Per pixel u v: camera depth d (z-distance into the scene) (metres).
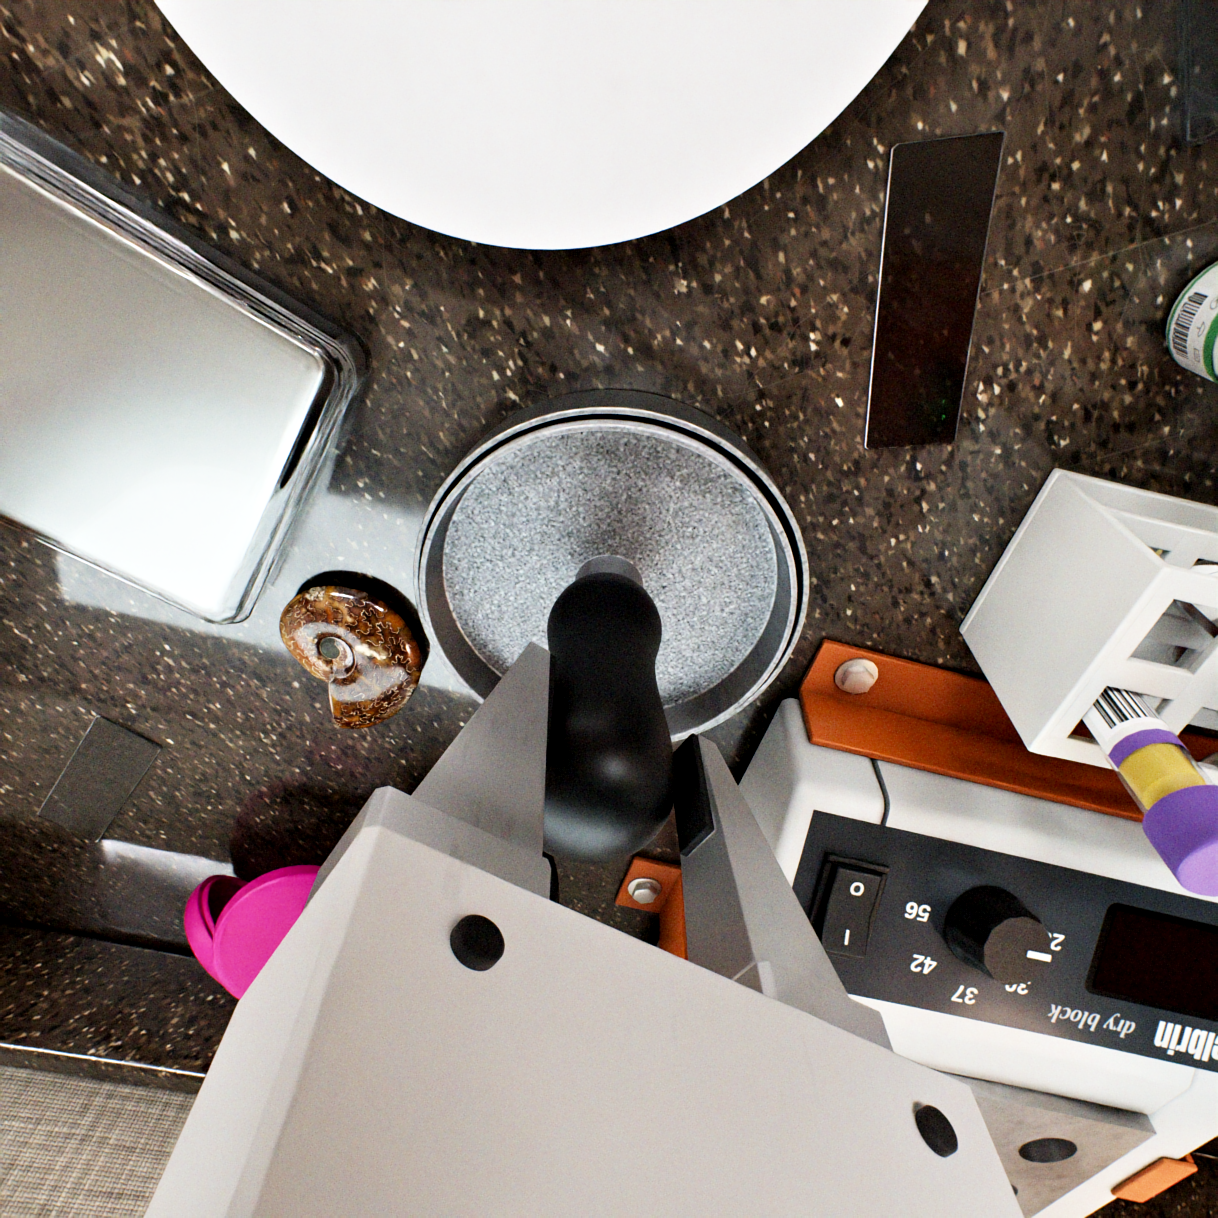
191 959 0.396
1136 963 0.259
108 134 0.197
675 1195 0.078
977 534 0.247
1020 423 0.227
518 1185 0.070
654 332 0.217
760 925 0.143
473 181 0.184
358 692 0.277
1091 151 0.189
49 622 0.284
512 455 0.226
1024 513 0.242
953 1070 0.268
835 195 0.197
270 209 0.205
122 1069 0.353
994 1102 0.267
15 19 0.186
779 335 0.216
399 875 0.087
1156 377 0.218
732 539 0.238
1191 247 0.200
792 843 0.245
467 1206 0.066
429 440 0.238
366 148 0.181
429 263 0.210
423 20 0.168
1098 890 0.256
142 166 0.201
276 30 0.170
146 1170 0.341
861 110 0.187
